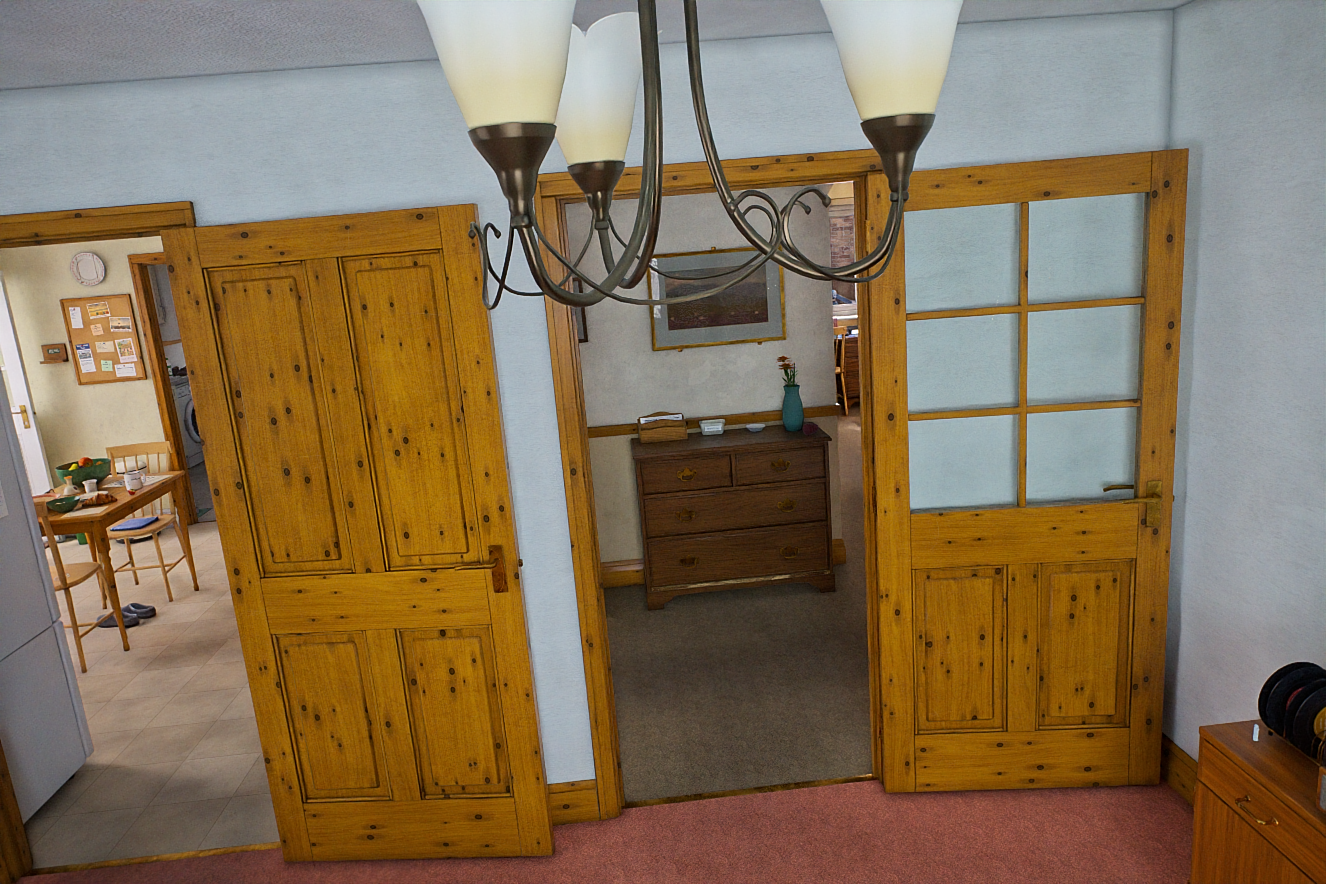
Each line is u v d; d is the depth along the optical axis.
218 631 4.873
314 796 2.858
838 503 5.065
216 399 2.568
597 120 0.824
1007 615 2.849
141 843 3.079
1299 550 2.307
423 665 2.719
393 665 2.721
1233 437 2.516
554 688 2.912
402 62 2.480
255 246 2.462
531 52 0.534
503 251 2.608
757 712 3.606
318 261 2.460
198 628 4.937
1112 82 2.631
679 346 4.798
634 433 4.888
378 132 2.514
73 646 4.826
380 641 2.706
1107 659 2.861
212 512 7.360
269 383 2.552
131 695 4.196
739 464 4.557
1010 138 2.644
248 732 3.770
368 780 2.822
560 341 2.659
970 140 2.637
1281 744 1.979
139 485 5.013
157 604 5.356
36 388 6.735
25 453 6.675
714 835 2.884
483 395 2.513
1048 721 2.930
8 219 2.474
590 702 2.910
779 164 2.596
